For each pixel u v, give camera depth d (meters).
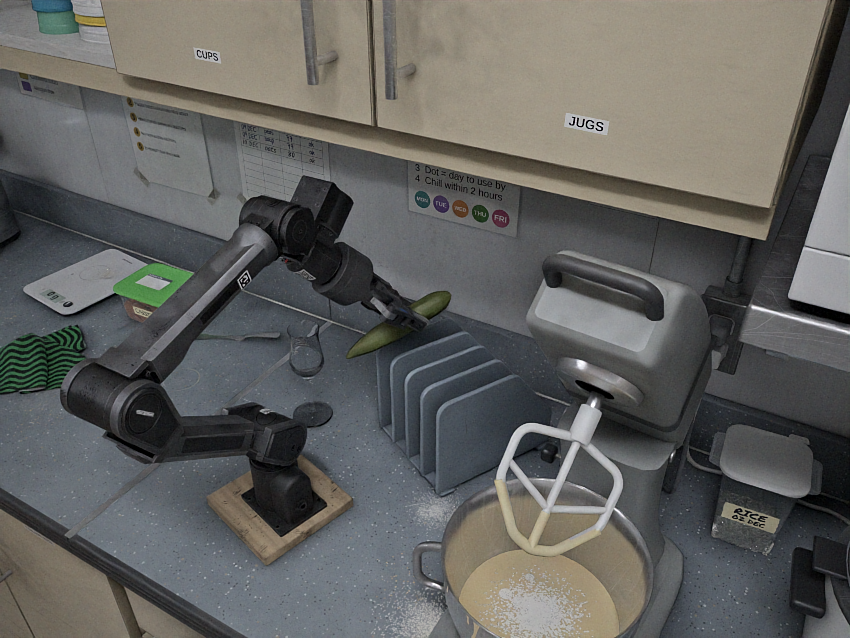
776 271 0.656
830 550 0.787
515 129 0.700
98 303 1.511
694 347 0.716
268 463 0.982
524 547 0.688
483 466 1.103
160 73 0.906
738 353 1.028
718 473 1.116
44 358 1.316
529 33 0.648
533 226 1.144
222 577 0.965
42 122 1.666
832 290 0.569
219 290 0.787
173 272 1.470
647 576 0.747
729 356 1.037
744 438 0.987
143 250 1.667
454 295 1.295
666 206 0.681
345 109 0.790
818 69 0.601
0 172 1.821
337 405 1.249
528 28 0.646
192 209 1.547
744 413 1.088
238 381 1.302
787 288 0.633
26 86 1.627
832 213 0.542
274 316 1.473
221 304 0.795
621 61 0.619
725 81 0.586
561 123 0.673
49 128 1.664
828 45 0.632
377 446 1.168
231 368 1.333
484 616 0.811
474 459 1.082
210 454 0.851
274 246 0.842
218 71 0.856
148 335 0.743
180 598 0.938
